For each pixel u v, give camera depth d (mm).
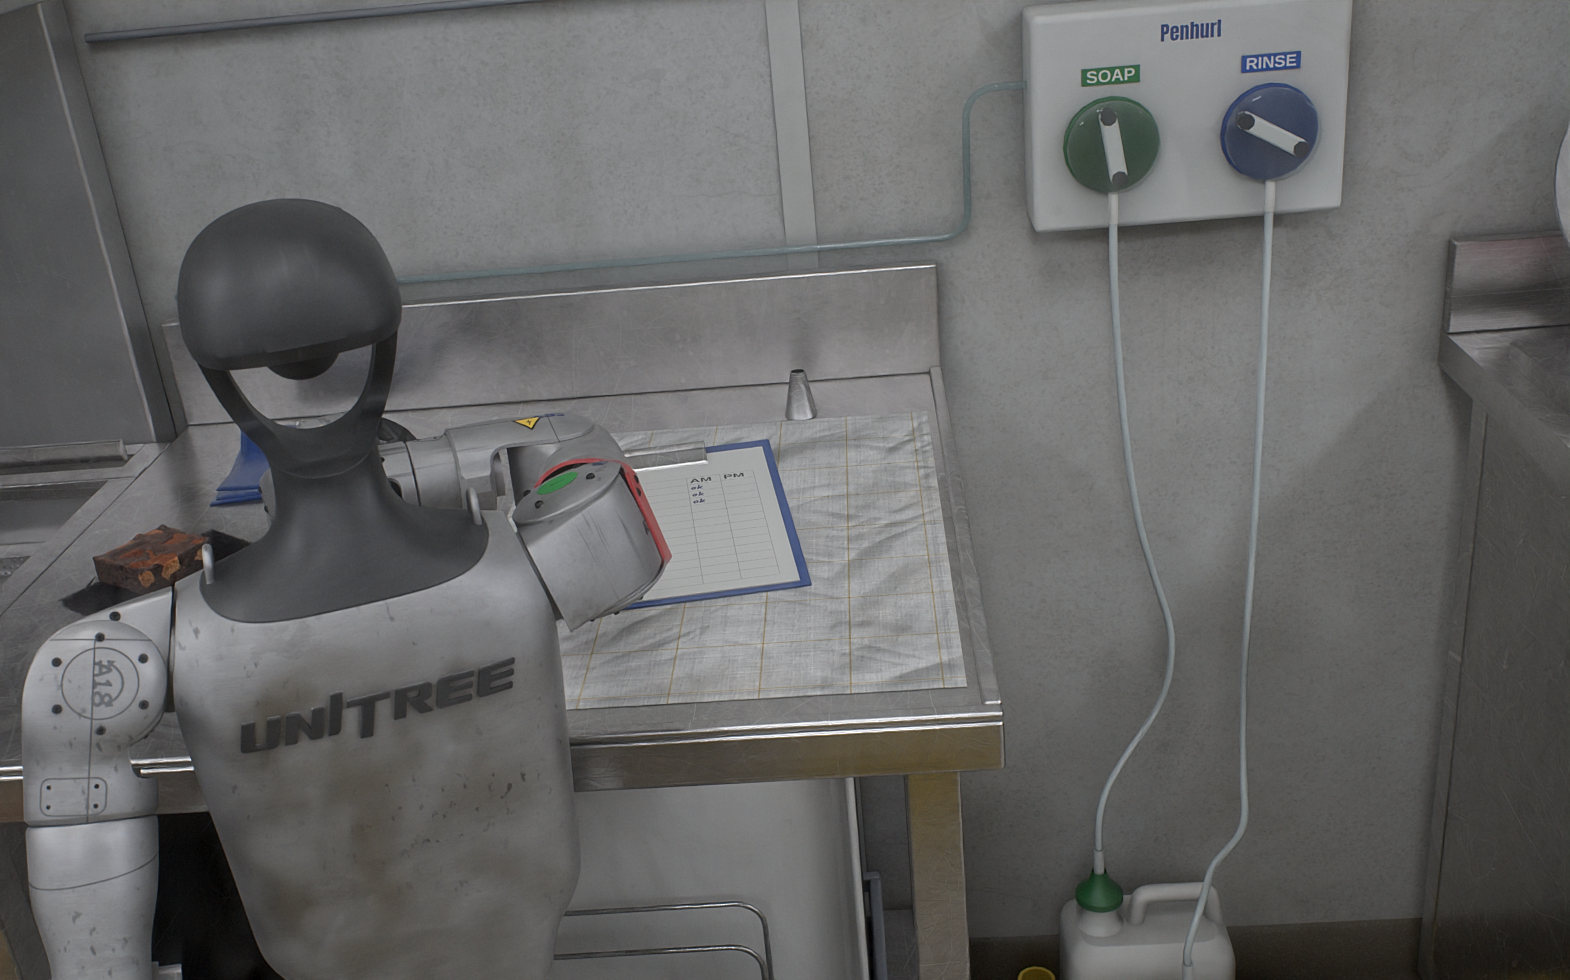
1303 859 1989
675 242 1694
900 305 1690
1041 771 1951
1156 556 1824
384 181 1679
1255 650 1870
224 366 777
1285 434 1756
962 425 1767
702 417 1661
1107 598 1849
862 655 1182
